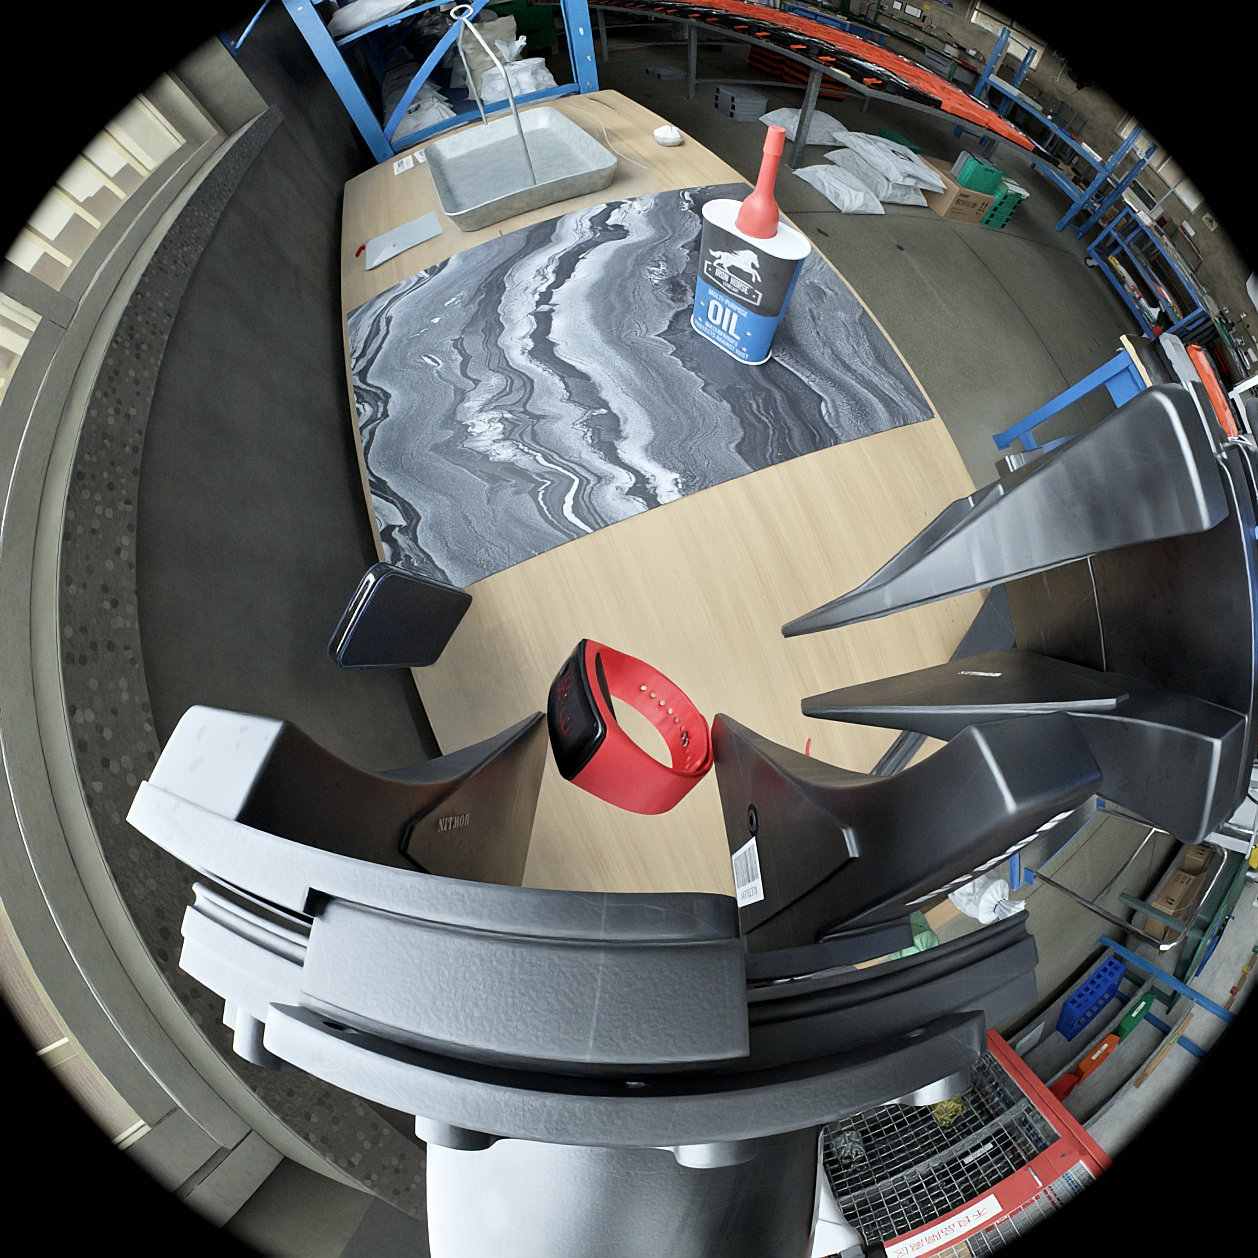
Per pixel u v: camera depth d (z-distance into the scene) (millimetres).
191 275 161
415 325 447
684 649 412
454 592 375
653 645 414
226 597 224
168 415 173
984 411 1133
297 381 363
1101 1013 614
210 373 218
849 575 407
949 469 404
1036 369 1121
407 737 405
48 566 84
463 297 445
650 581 417
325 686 310
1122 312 1071
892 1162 663
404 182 481
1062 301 1117
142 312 117
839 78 510
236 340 251
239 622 232
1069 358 1109
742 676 408
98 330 102
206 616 201
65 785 77
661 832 405
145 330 126
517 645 421
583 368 429
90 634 103
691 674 411
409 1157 104
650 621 415
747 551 413
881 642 402
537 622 421
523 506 424
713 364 421
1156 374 370
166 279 131
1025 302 1133
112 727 106
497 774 93
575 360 430
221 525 230
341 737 307
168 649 163
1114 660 56
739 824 109
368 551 454
